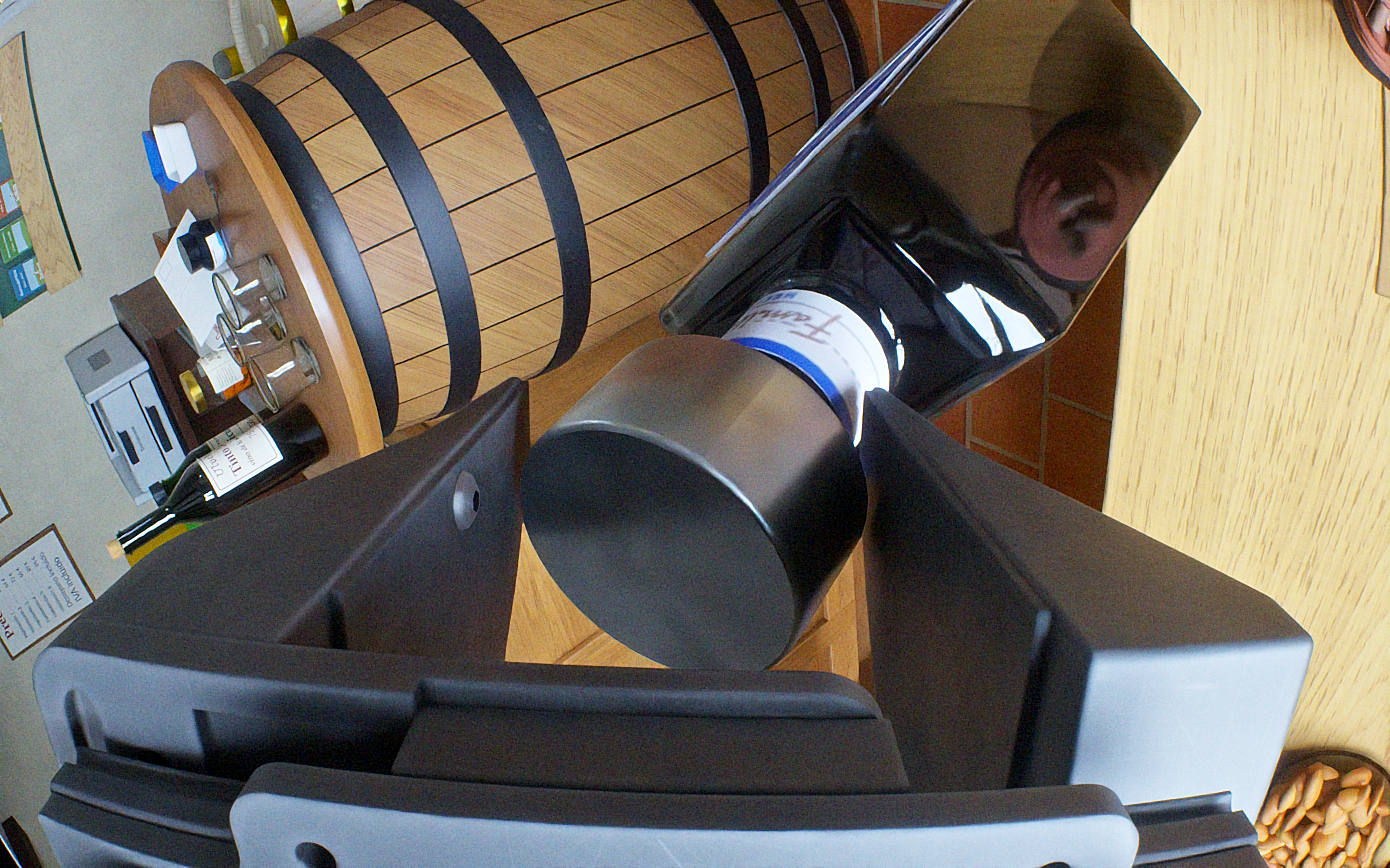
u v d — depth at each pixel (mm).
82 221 2551
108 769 59
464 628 110
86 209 2548
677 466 116
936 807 52
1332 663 381
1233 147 322
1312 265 318
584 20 1197
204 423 2987
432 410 1265
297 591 73
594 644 1563
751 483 115
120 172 2590
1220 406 379
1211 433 388
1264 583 397
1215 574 80
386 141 1066
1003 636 83
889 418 127
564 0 1202
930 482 106
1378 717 367
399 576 88
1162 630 71
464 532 109
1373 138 273
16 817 2774
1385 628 350
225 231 1125
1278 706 69
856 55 1482
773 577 118
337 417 1102
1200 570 81
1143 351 396
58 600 2812
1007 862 51
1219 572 81
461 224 1110
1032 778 77
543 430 1472
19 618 2706
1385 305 299
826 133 186
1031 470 1679
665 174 1253
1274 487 374
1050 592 77
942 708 99
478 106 1113
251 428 1159
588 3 1211
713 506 116
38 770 2861
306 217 1028
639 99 1213
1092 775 70
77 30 2302
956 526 97
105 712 61
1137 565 82
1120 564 83
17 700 2758
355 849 50
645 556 128
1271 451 368
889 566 123
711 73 1278
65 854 52
